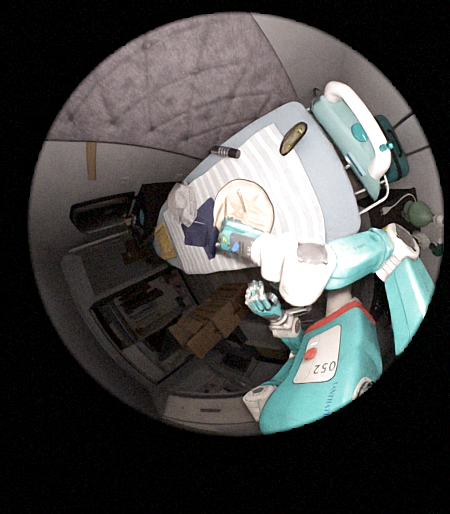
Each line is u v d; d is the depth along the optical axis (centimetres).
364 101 24.9
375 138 8.1
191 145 59.5
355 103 7.4
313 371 8.9
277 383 13.0
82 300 84.4
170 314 223.7
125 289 161.9
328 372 6.6
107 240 133.7
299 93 50.7
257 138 30.0
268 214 31.7
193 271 58.3
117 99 15.0
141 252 326.7
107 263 243.5
